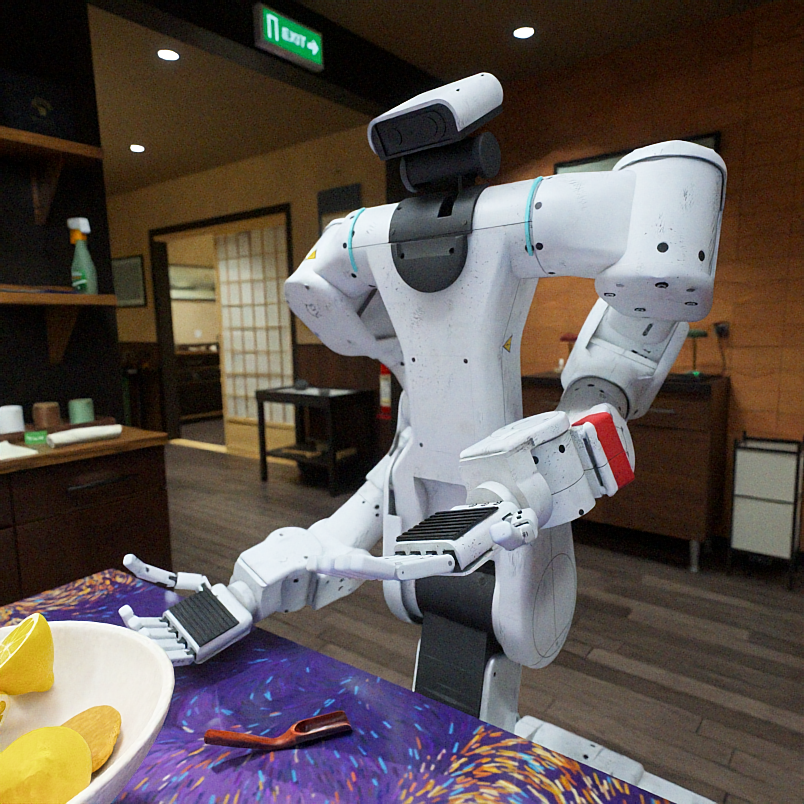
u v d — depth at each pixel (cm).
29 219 178.4
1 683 50.6
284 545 85.0
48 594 100.2
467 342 67.2
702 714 176.2
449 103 59.5
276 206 466.5
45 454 148.2
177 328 735.2
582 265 59.9
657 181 56.7
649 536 318.1
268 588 79.9
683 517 271.0
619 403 70.8
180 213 545.3
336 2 251.5
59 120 170.2
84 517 157.6
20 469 144.0
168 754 62.3
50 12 179.7
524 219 60.0
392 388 338.3
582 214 58.1
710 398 258.4
